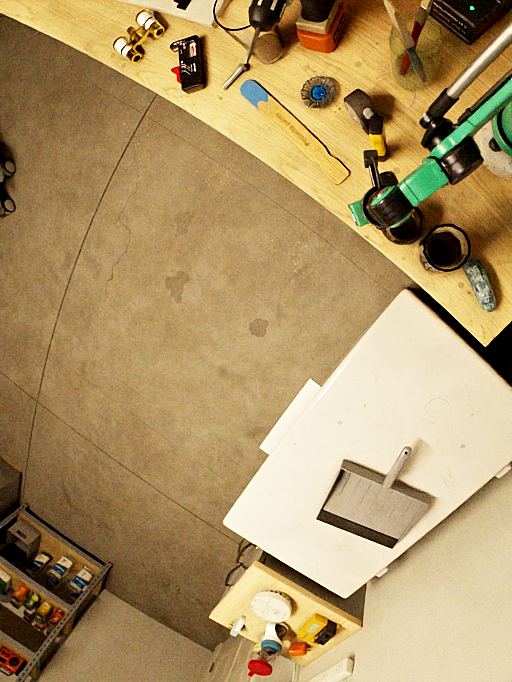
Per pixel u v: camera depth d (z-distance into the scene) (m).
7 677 1.707
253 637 1.289
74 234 1.267
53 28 0.323
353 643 1.202
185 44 0.384
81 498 2.118
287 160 0.535
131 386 1.695
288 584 1.128
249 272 1.407
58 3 0.291
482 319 0.685
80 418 1.799
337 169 0.541
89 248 1.310
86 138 1.030
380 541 1.063
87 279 1.390
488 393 0.818
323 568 1.137
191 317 1.510
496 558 0.899
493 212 0.574
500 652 0.706
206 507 2.096
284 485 0.977
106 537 2.296
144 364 1.632
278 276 1.417
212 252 1.356
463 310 0.678
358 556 1.102
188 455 1.908
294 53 0.423
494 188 0.550
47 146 1.019
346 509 1.005
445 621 0.907
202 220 1.280
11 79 0.792
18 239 1.243
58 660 2.032
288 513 1.028
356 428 0.880
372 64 0.436
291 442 0.907
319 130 0.505
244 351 1.598
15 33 0.660
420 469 0.933
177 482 2.009
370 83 0.456
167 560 2.370
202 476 1.979
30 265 1.323
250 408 1.751
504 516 0.975
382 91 0.464
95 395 1.722
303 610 1.180
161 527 2.206
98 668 2.209
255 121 0.492
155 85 0.436
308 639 1.221
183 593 2.552
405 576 1.206
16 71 0.776
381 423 0.871
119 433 1.846
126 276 1.395
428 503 0.937
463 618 0.861
